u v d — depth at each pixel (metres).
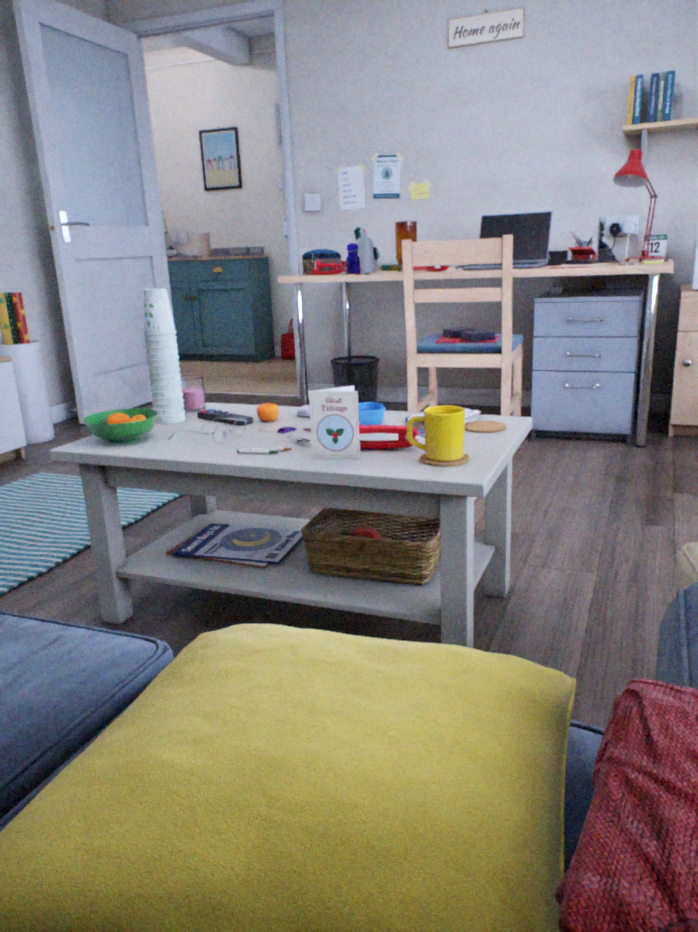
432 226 3.927
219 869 0.431
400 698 0.567
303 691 0.573
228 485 1.626
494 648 1.662
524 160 3.677
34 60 3.551
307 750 0.499
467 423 1.769
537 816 0.480
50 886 0.445
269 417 1.882
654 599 1.857
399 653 0.638
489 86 3.646
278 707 0.553
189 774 0.492
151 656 0.889
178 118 6.010
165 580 1.760
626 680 1.527
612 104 3.477
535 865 0.442
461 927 0.396
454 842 0.433
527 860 0.441
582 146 3.569
